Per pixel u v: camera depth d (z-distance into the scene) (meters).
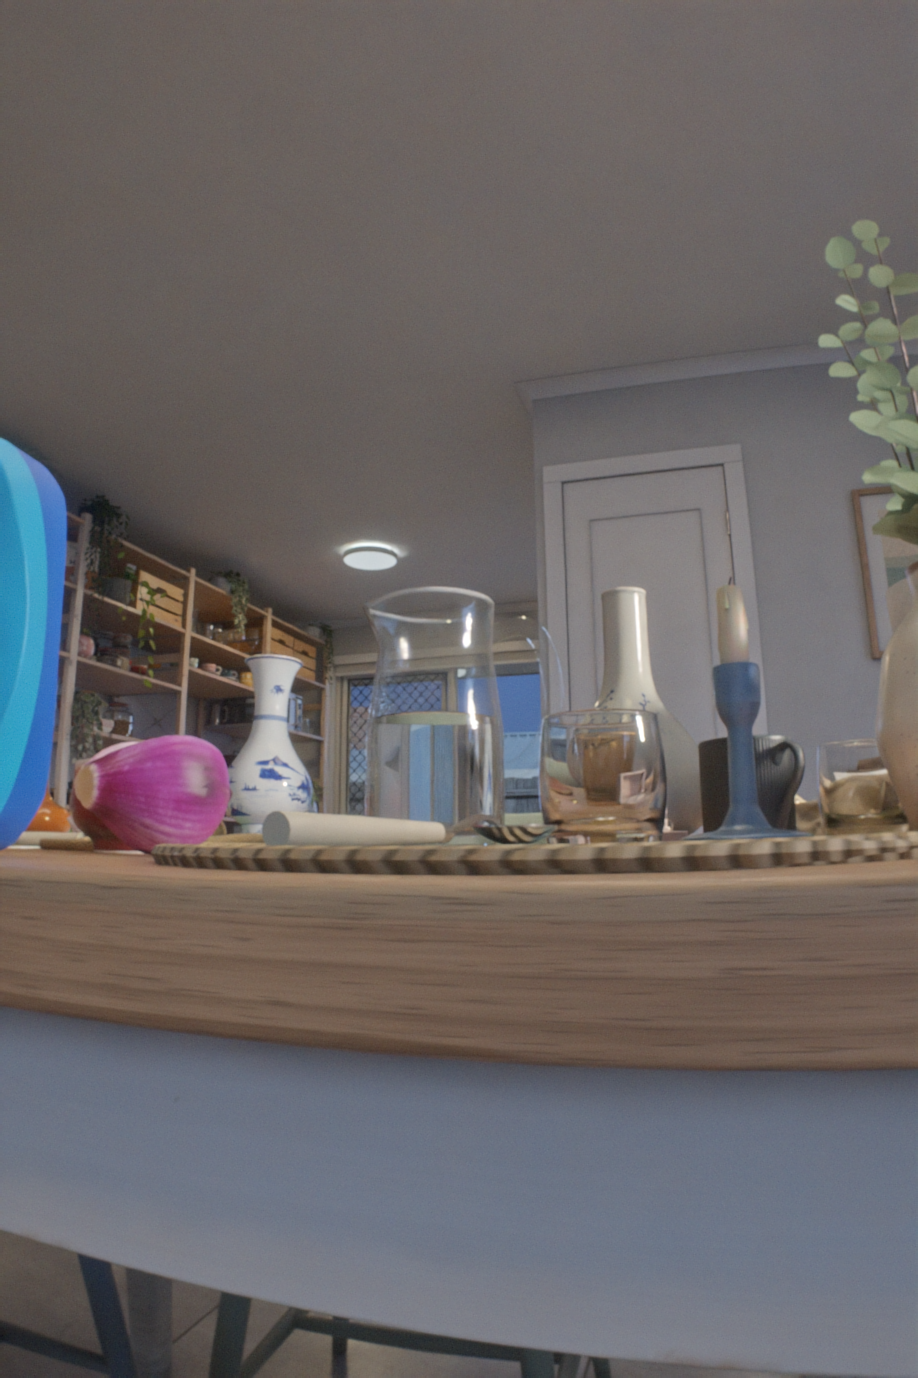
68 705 3.520
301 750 6.185
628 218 2.185
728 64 1.664
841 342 0.696
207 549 4.730
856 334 0.691
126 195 2.026
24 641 0.262
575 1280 0.164
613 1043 0.131
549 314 2.636
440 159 1.971
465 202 2.127
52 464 3.575
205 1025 0.152
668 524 2.836
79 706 3.541
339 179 2.028
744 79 1.702
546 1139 0.172
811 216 2.141
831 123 1.810
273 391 3.073
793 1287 0.151
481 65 1.686
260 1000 0.150
